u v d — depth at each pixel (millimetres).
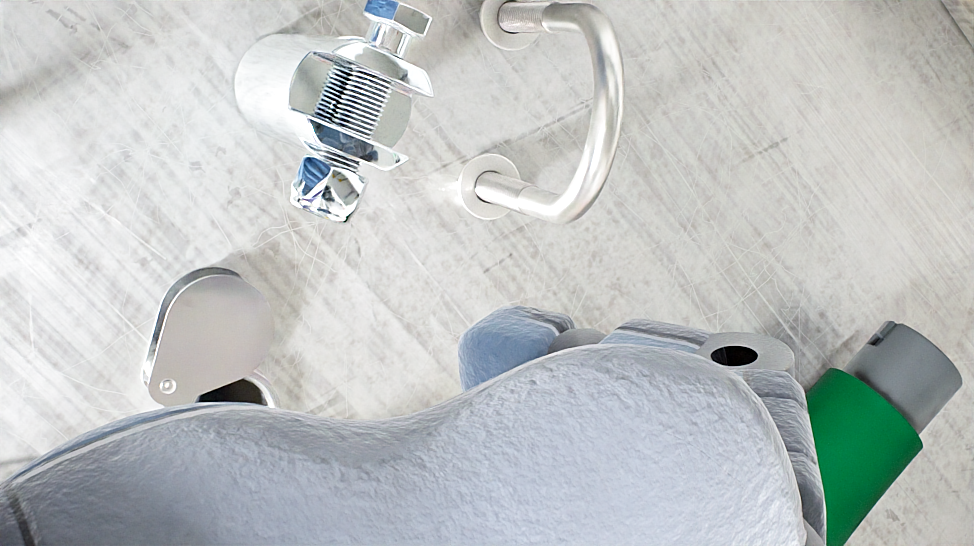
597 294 441
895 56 460
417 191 419
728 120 446
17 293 390
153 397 391
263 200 406
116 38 388
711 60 441
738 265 454
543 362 164
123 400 403
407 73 323
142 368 403
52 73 385
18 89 383
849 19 453
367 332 421
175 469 141
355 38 338
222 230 404
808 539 178
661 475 158
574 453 155
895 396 431
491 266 429
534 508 151
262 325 397
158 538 137
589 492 154
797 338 464
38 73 384
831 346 468
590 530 153
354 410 423
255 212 406
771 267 458
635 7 431
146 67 392
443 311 427
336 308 417
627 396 160
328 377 419
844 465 425
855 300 468
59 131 387
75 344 397
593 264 439
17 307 391
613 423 157
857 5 453
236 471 142
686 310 451
